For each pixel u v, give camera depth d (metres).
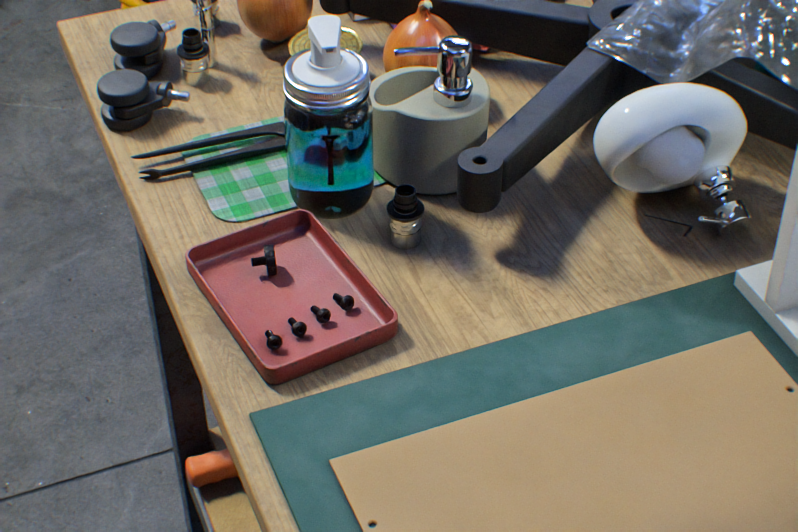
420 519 0.986
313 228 1.228
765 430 1.047
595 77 1.296
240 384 1.097
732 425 1.051
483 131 1.258
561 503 0.996
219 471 1.814
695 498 0.998
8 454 2.179
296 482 1.016
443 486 1.008
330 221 1.250
